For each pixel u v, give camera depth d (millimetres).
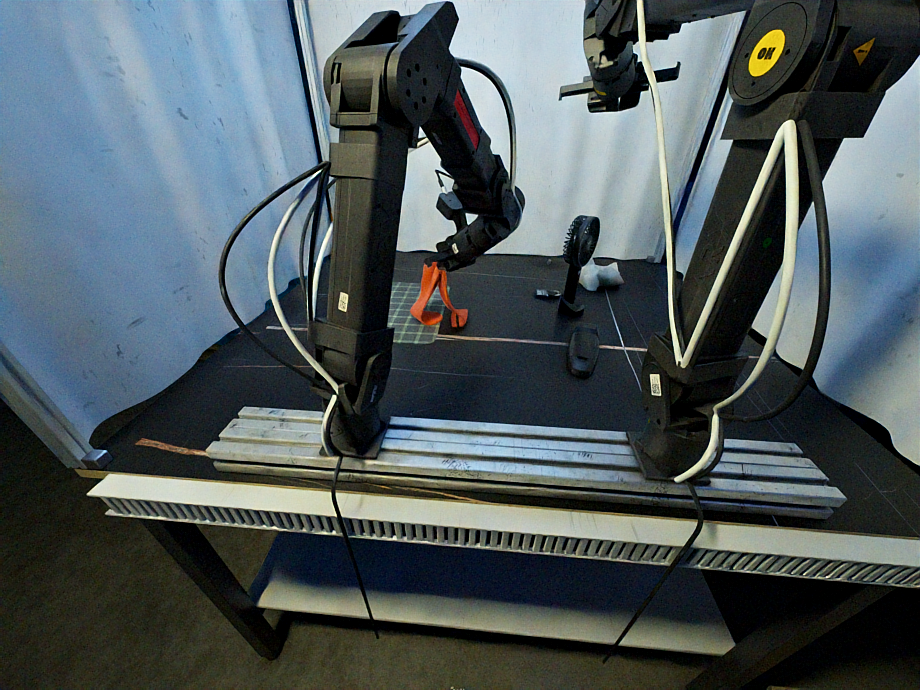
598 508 403
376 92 287
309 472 425
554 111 972
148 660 865
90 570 1037
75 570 1037
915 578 370
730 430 510
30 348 423
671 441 368
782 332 690
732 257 260
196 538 590
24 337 417
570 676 848
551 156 1032
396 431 447
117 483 428
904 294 481
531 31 883
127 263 507
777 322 232
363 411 373
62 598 976
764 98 232
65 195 429
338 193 332
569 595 791
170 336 582
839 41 210
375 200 319
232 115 702
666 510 402
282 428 449
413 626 929
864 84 226
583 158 1037
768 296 734
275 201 876
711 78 888
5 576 1021
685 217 1057
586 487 397
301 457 411
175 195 586
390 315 802
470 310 832
